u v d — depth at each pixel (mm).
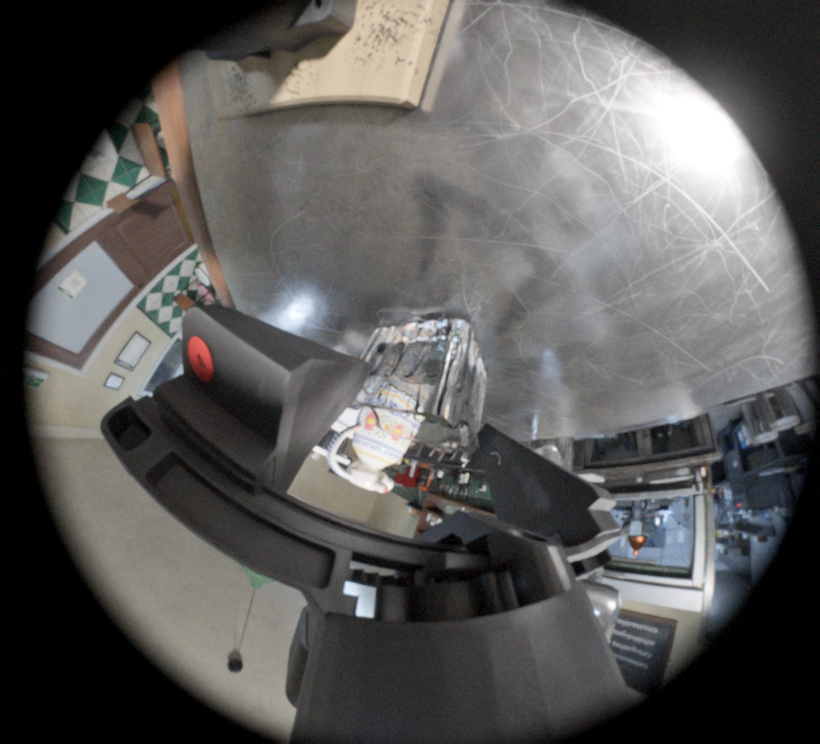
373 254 87
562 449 223
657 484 702
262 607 555
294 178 54
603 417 136
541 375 123
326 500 3788
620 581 467
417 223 68
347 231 77
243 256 103
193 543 645
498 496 83
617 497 891
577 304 72
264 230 81
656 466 576
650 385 83
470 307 98
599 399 119
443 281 90
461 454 2190
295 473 52
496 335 108
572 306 74
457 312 104
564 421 165
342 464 4285
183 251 1027
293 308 147
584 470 994
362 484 181
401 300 109
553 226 50
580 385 115
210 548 749
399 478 3219
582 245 50
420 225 68
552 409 154
